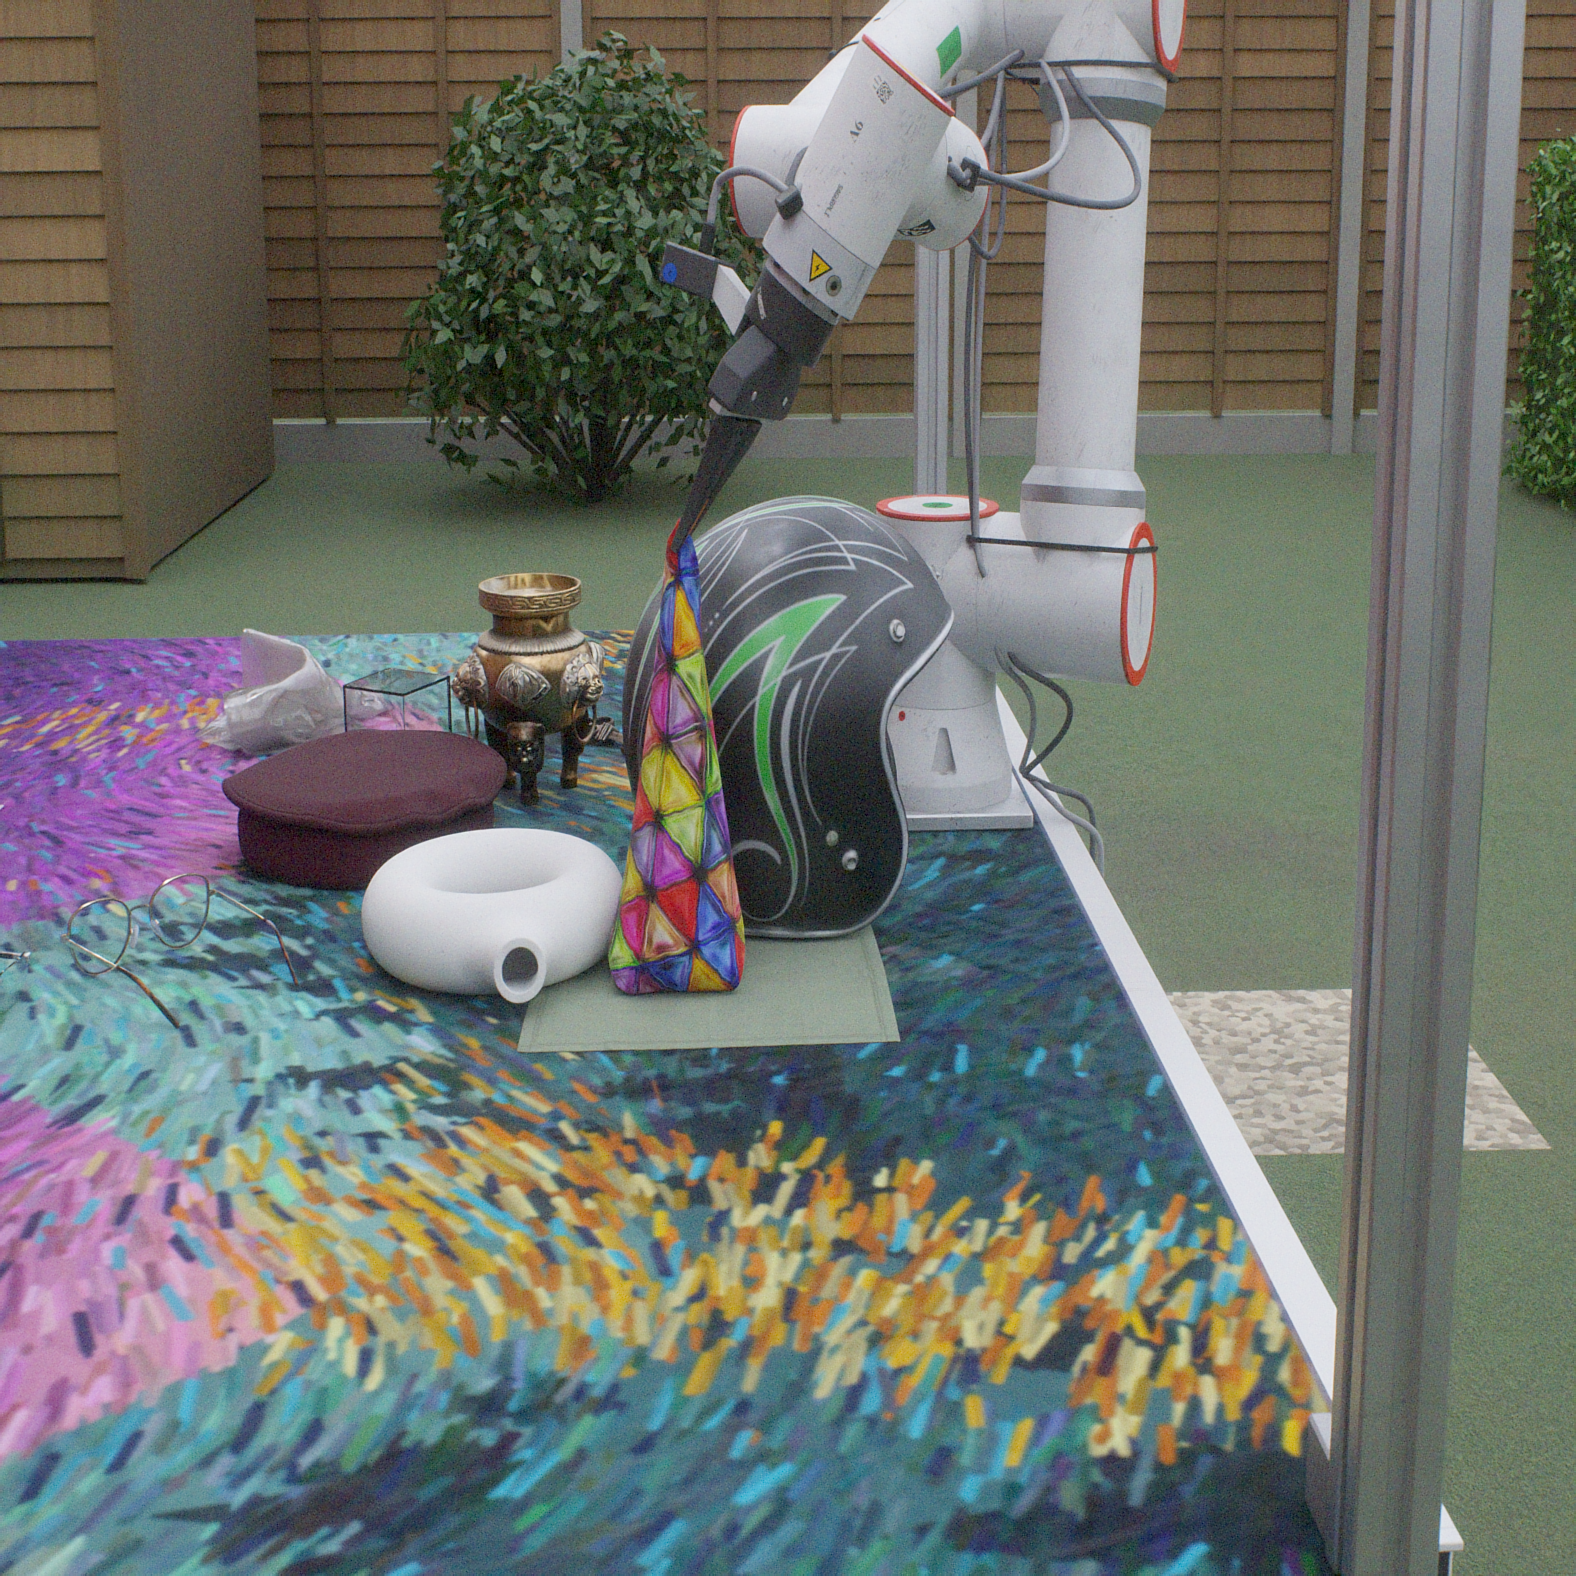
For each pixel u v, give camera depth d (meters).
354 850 1.820
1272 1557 0.979
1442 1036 0.895
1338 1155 3.455
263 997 1.610
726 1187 1.322
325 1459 1.055
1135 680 1.940
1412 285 0.841
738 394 1.514
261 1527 1.003
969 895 1.814
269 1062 1.499
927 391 2.682
